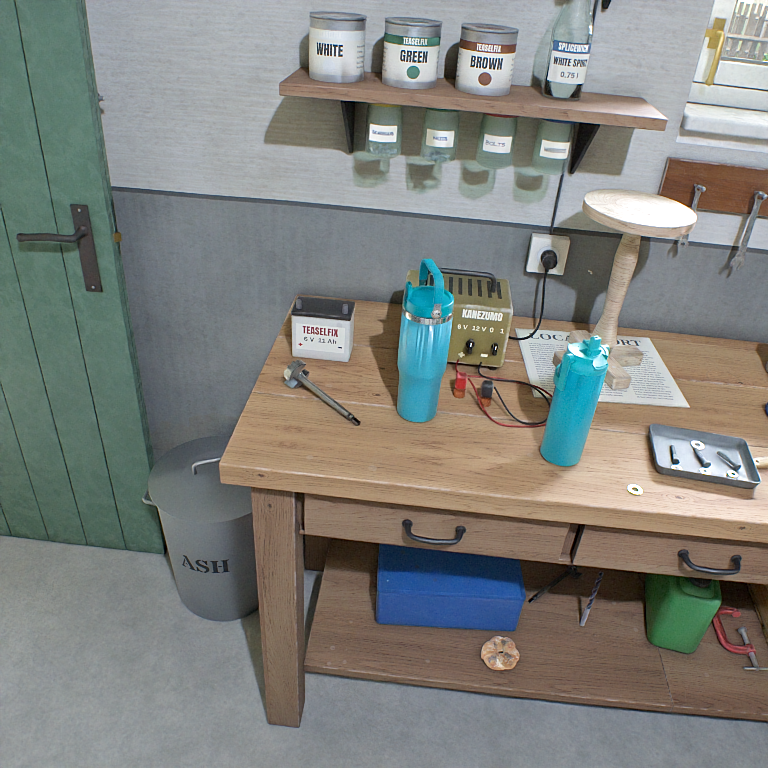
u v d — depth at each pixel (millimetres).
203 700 1683
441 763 1589
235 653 1802
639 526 1107
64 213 1457
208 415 1900
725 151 1375
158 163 1510
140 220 1591
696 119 1321
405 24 1177
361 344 1472
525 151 1419
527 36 1296
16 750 1537
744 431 1290
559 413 1119
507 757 1609
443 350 1168
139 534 2014
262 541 1272
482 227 1521
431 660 1616
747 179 1386
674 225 1184
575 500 1100
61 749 1549
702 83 1427
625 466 1180
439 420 1259
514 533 1194
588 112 1178
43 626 1824
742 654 1673
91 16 1348
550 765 1598
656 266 1530
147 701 1668
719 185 1399
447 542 1169
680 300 1570
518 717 1698
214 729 1622
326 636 1654
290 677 1516
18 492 1954
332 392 1313
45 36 1255
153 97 1429
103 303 1577
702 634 1615
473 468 1152
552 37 1292
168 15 1335
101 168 1401
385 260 1589
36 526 2031
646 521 1100
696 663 1645
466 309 1333
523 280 1582
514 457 1183
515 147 1417
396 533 1222
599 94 1324
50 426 1802
